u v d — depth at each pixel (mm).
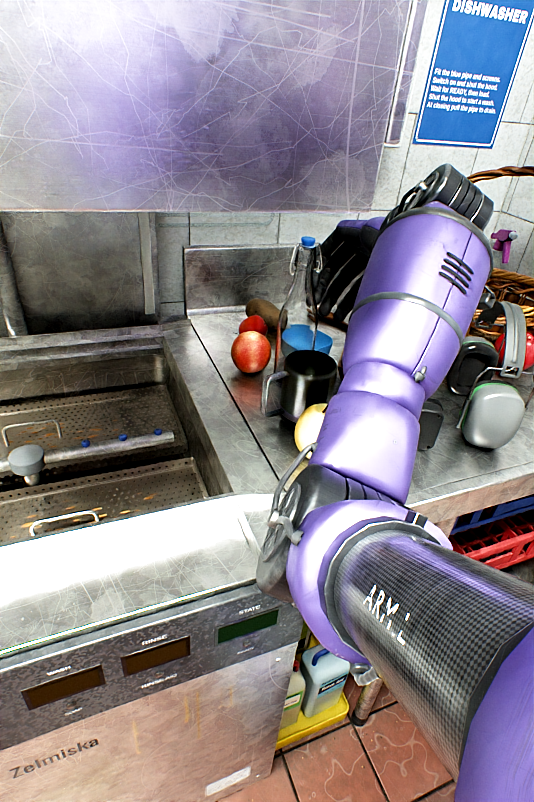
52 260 903
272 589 371
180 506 604
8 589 539
